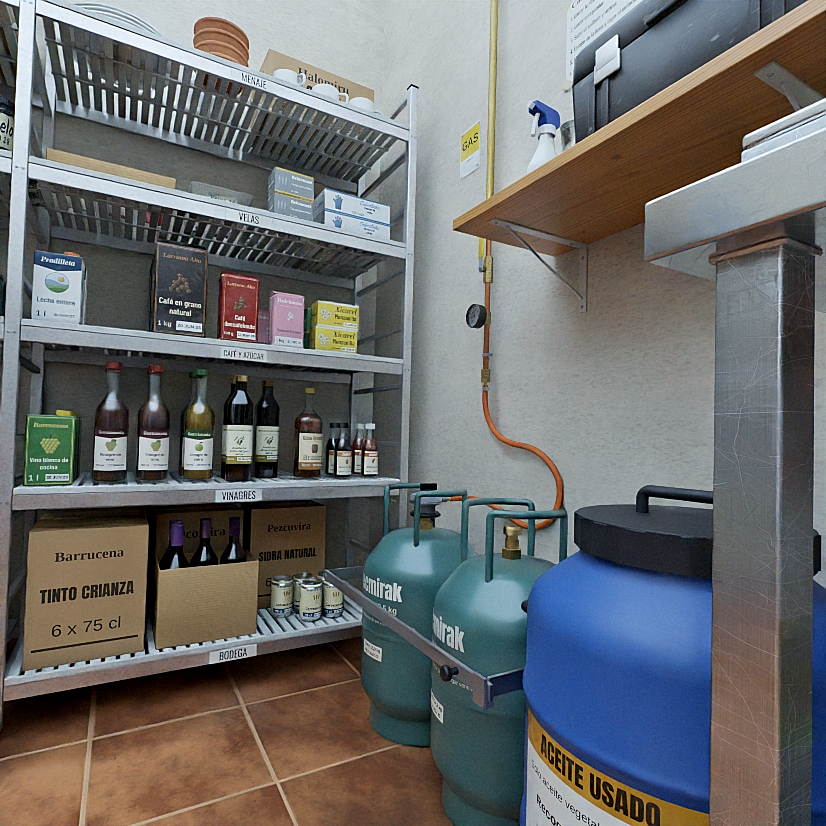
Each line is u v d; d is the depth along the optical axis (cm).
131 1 168.0
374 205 166.3
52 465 121.8
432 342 170.3
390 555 121.8
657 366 98.4
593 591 59.5
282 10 192.3
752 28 59.0
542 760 60.7
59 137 158.1
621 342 105.7
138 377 168.0
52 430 121.8
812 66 58.7
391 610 117.7
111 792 100.5
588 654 54.8
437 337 167.8
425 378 173.4
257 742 118.0
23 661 118.8
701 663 48.7
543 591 65.8
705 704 48.0
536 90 130.8
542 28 129.7
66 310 123.3
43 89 141.7
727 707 31.5
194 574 136.8
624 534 58.6
